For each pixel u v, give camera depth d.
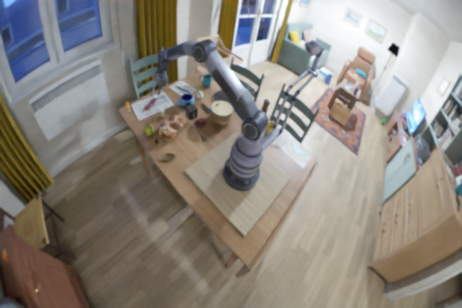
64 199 1.302
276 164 1.114
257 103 2.829
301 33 4.097
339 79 3.901
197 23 2.065
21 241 0.418
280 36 3.500
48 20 0.751
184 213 1.570
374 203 1.994
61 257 0.974
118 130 1.976
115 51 1.449
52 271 0.578
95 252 1.136
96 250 1.149
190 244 1.409
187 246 1.393
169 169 0.967
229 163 0.936
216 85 1.565
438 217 0.767
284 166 1.128
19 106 0.789
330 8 3.979
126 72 1.689
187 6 1.796
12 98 0.721
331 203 1.904
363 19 3.517
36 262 0.468
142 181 1.672
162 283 1.158
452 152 1.040
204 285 1.221
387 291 1.198
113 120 1.856
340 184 2.103
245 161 0.837
